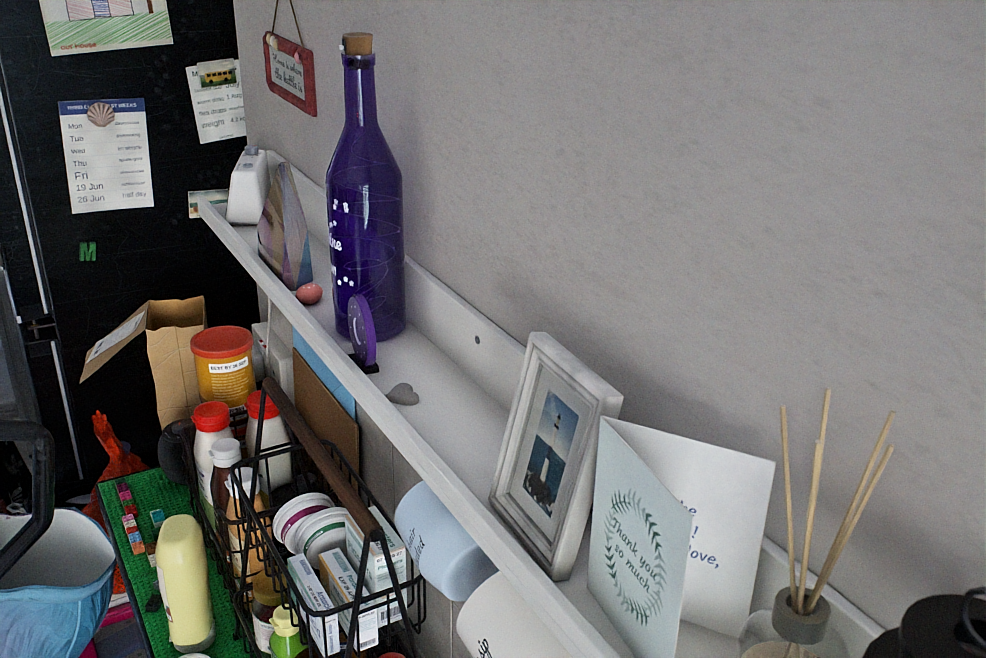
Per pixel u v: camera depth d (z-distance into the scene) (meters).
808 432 0.533
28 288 1.791
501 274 0.816
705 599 0.594
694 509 0.571
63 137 1.716
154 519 1.421
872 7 0.440
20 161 1.709
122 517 1.435
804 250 0.508
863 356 0.488
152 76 1.752
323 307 1.025
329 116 1.110
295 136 1.238
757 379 0.561
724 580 0.581
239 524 1.176
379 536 0.859
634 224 0.635
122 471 1.607
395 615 0.973
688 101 0.564
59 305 1.832
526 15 0.698
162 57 1.748
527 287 0.781
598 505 0.597
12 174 1.700
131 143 1.780
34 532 1.243
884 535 0.500
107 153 1.765
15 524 1.450
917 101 0.430
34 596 1.327
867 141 0.458
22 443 3.252
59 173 1.738
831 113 0.474
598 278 0.687
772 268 0.531
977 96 0.404
